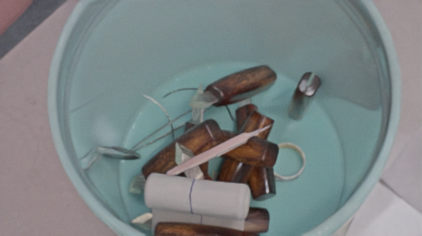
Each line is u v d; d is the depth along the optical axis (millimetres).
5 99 1099
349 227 1027
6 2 1088
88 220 1046
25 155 1075
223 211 906
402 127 1061
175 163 973
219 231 939
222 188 909
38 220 1049
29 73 1108
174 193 915
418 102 1070
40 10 2061
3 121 1090
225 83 996
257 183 1007
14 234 1045
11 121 1090
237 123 1044
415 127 1060
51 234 1043
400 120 1064
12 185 1064
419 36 1096
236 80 1009
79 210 1050
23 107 1095
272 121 997
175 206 919
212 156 945
